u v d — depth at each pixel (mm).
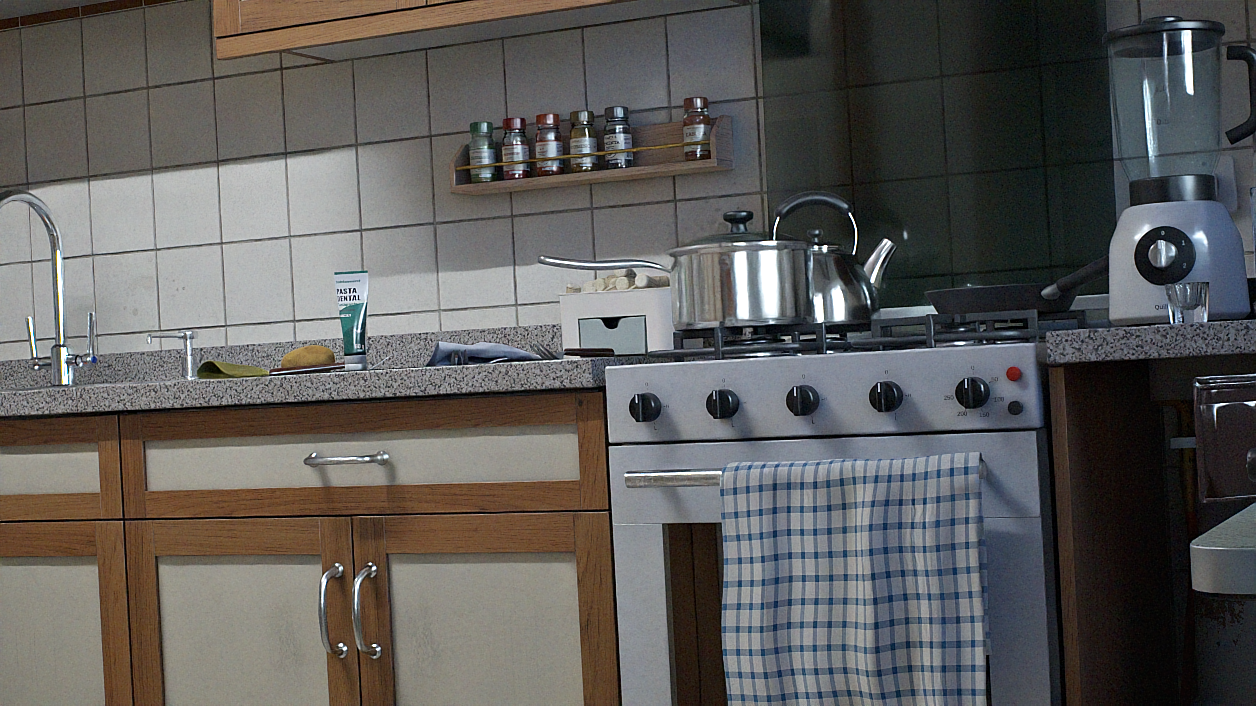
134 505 2857
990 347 2288
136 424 2853
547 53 3228
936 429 2317
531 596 2582
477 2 2916
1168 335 2195
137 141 3598
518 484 2580
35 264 3708
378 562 2676
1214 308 2322
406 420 2654
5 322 3743
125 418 2862
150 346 3592
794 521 2326
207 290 3534
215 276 3526
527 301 3251
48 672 2942
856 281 2774
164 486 2841
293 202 3451
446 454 2635
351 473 2701
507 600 2598
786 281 2506
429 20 2952
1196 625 2427
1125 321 2374
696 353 2500
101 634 2888
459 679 2631
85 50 3648
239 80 3497
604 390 2546
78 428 2901
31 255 3715
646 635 2479
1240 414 1538
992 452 2282
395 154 3358
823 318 2748
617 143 3105
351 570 2695
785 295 2504
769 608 2330
